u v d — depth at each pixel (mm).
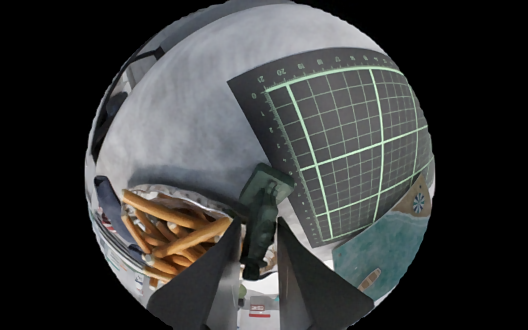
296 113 77
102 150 98
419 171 90
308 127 81
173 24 442
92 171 362
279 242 78
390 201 116
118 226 161
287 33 52
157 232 133
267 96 73
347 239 163
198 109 80
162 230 132
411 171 92
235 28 50
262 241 74
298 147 90
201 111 81
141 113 79
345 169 97
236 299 65
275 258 157
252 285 310
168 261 134
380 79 55
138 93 69
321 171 99
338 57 54
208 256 55
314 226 138
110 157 102
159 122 84
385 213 128
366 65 52
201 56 60
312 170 99
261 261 70
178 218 113
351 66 56
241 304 243
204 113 82
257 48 59
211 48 58
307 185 107
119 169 111
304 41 54
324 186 107
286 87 69
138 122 83
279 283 72
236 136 90
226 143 94
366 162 92
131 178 117
